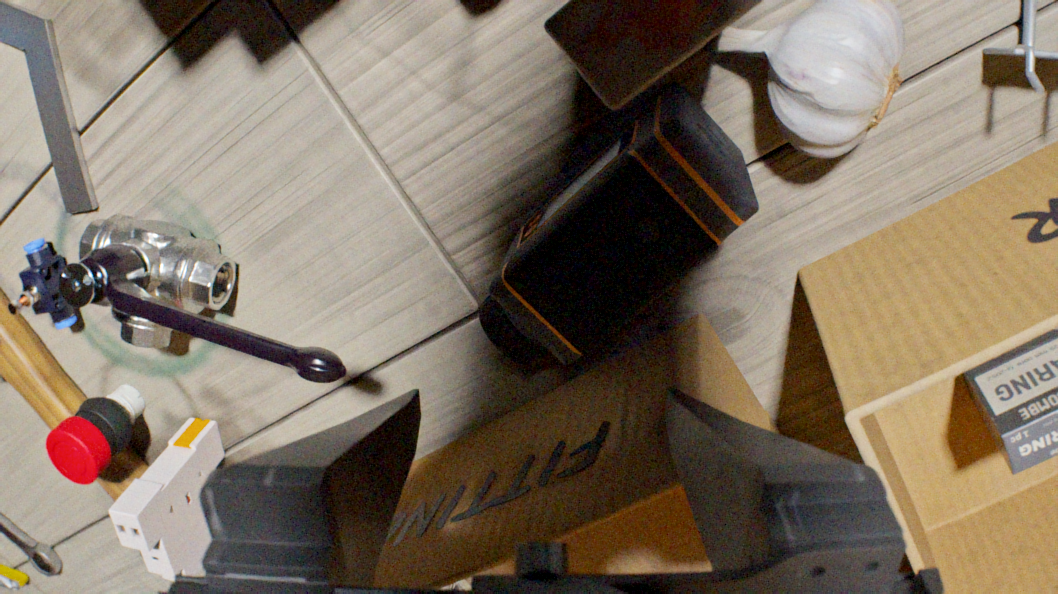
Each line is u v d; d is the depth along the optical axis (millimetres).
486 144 331
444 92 324
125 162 361
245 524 164
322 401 405
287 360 291
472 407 390
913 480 364
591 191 260
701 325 337
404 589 166
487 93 321
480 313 299
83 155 362
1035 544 324
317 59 326
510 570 429
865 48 244
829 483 158
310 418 410
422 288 365
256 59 329
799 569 151
